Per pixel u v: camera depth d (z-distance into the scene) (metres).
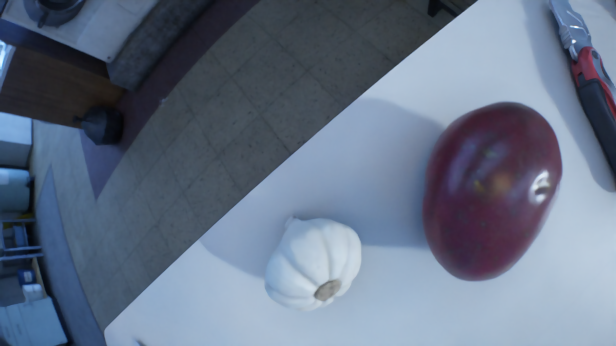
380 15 0.990
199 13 1.357
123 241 1.495
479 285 0.125
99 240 1.626
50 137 2.258
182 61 1.391
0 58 2.383
